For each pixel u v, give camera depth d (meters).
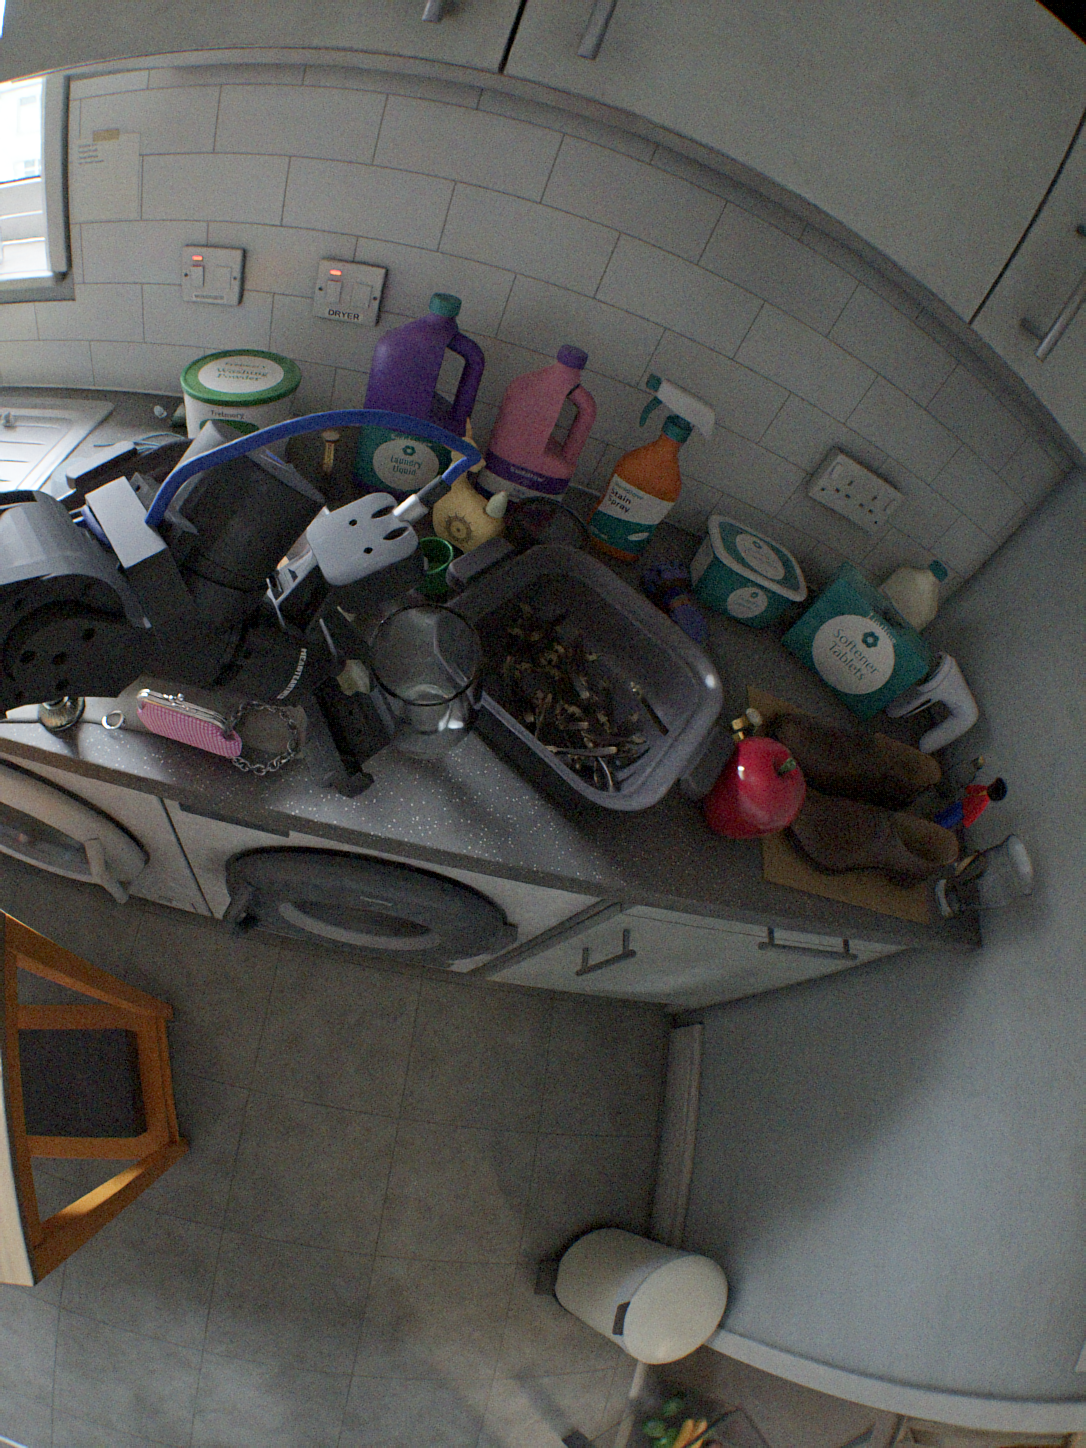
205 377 0.595
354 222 0.532
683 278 0.522
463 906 0.799
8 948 0.428
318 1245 1.018
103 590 0.185
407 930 1.035
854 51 0.097
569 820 0.565
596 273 0.547
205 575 0.222
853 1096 0.770
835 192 0.209
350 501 0.715
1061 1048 0.406
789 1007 1.024
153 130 0.402
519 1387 0.889
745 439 0.693
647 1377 0.914
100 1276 0.869
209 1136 1.090
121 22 0.146
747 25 0.118
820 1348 0.521
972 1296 0.330
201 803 0.525
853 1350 0.458
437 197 0.493
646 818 0.584
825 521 0.764
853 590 0.647
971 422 0.517
